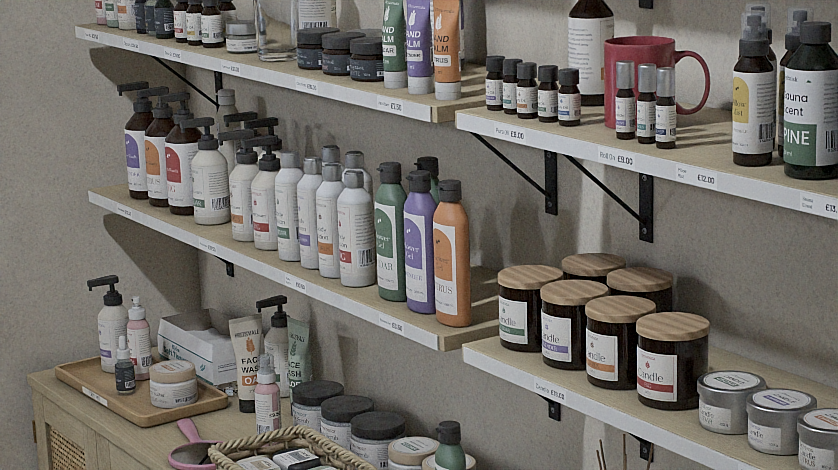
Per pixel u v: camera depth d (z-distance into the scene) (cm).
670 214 221.4
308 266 260.1
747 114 176.5
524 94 207.0
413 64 226.9
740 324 213.7
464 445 271.3
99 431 295.7
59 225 325.0
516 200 249.1
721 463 183.3
